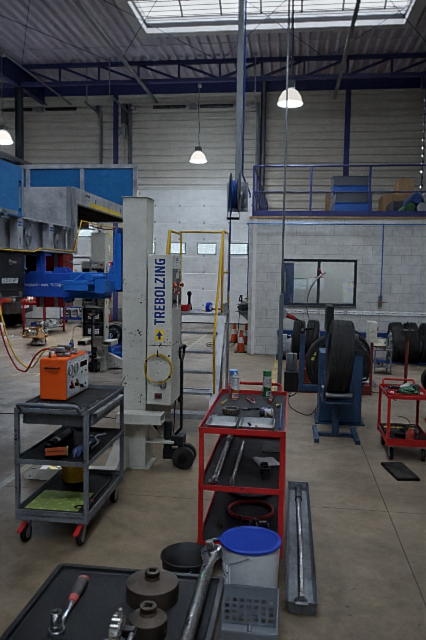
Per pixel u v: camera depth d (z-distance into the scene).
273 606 3.032
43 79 20.475
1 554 3.787
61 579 1.625
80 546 3.914
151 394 5.312
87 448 3.840
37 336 13.853
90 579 1.627
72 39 16.905
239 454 4.087
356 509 4.598
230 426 3.472
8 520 4.298
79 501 4.150
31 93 19.501
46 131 20.844
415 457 5.928
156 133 20.362
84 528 3.930
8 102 20.939
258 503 4.156
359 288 12.699
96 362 10.514
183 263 20.519
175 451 5.450
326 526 4.283
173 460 5.459
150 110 20.308
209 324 20.230
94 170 8.784
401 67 18.766
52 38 16.855
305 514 4.479
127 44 17.214
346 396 6.378
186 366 11.314
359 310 12.736
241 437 4.591
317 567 3.686
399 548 3.958
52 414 3.952
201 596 1.473
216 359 7.021
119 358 10.863
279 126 19.824
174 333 5.353
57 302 6.040
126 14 14.926
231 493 4.311
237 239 20.210
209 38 16.662
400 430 6.117
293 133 19.783
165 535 4.096
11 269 4.903
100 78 20.325
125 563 3.697
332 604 3.277
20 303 17.646
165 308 5.232
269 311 12.989
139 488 4.968
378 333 12.654
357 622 3.112
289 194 19.959
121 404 4.641
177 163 20.368
